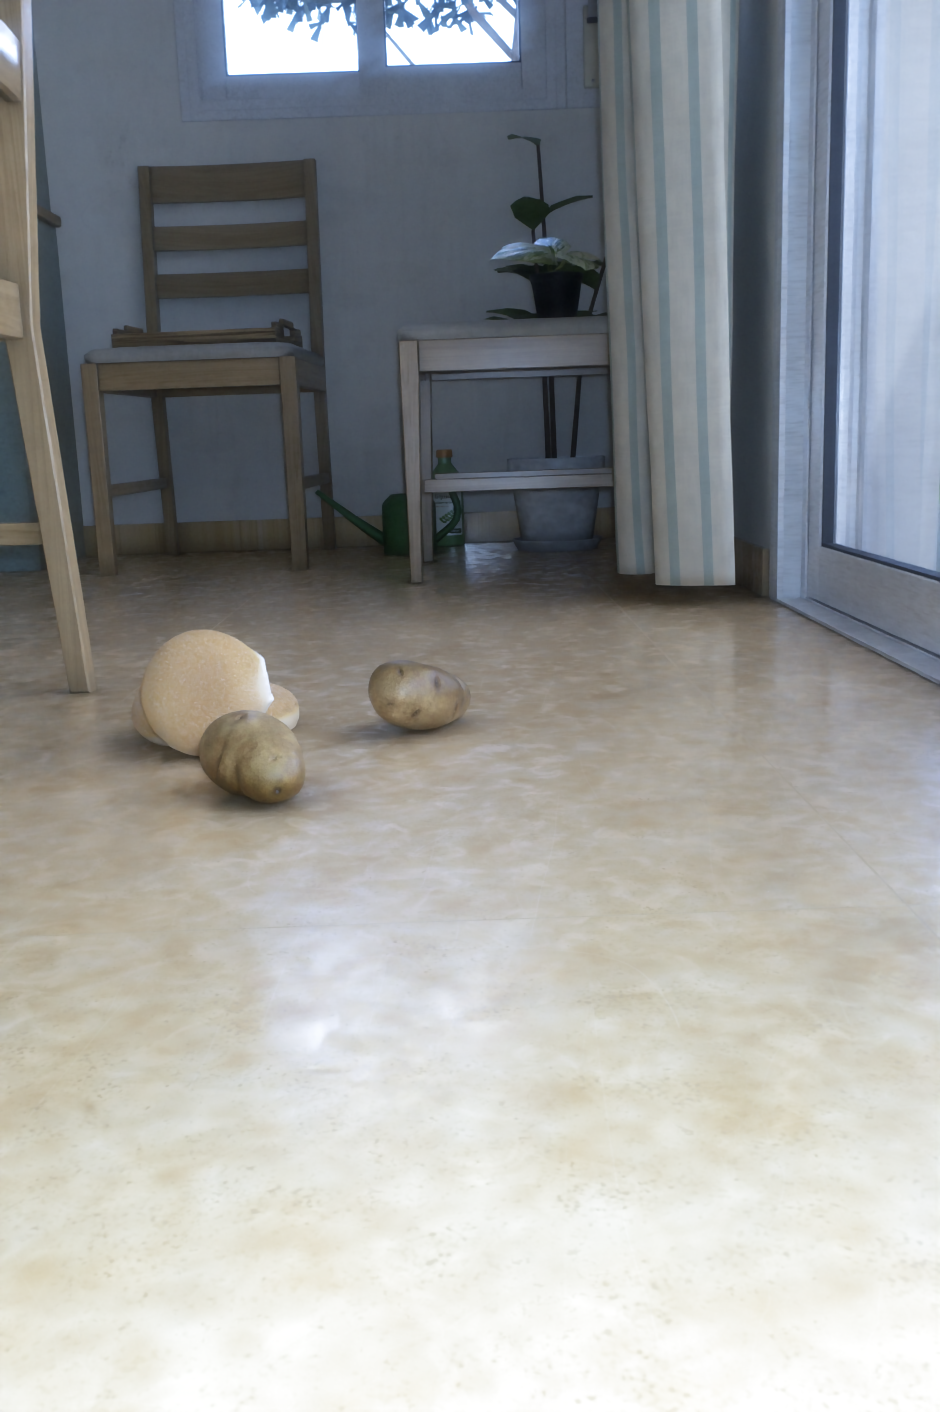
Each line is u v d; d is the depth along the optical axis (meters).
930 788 0.964
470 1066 0.564
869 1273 0.418
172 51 3.088
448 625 1.879
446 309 3.207
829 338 1.866
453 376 2.761
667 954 0.676
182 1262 0.436
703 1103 0.526
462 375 2.760
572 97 3.109
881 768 1.024
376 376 3.238
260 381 2.696
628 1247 0.436
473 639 1.742
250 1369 0.385
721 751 1.095
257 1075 0.563
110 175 3.141
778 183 1.906
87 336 3.214
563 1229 0.447
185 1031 0.607
